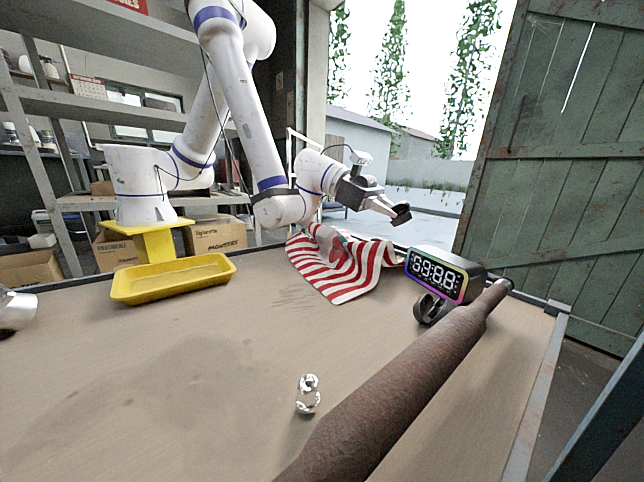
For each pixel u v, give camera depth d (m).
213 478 0.164
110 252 1.273
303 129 2.864
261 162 0.576
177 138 0.869
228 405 0.214
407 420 0.150
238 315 0.344
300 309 0.367
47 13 0.956
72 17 0.974
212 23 0.516
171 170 0.867
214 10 0.514
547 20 1.069
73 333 0.291
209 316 0.338
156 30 1.037
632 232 0.985
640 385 0.352
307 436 0.192
